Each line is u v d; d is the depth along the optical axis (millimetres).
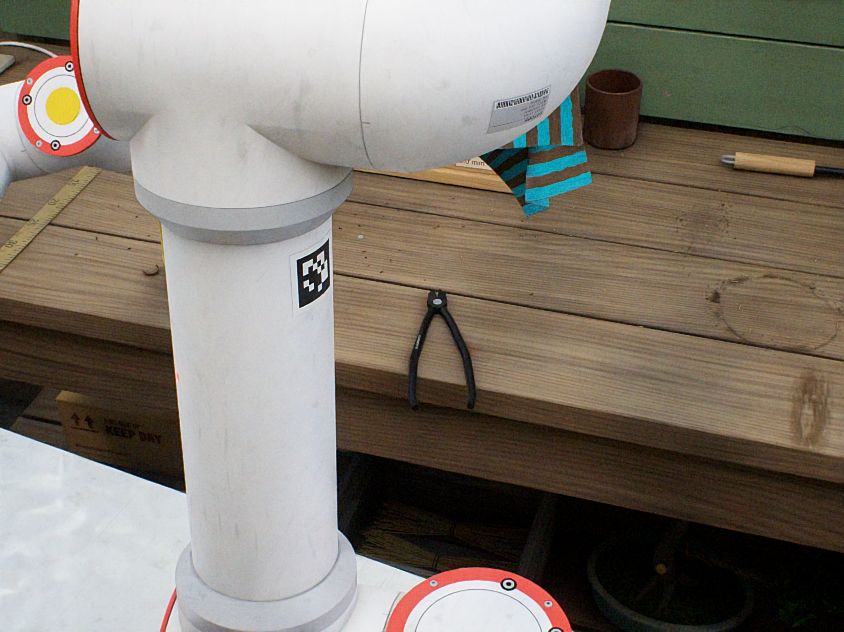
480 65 558
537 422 1301
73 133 983
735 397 1280
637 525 1963
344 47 554
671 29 1673
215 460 703
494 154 1328
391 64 551
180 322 672
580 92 1763
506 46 560
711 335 1363
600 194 1598
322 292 673
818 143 1726
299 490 718
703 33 1662
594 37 603
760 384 1296
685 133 1721
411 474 2061
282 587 747
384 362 1333
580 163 1240
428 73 554
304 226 631
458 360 1334
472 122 572
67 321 1429
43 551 1116
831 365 1319
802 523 1298
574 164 1240
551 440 1336
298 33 557
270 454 697
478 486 1922
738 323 1378
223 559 738
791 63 1646
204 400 685
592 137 1686
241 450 694
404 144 576
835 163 1651
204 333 662
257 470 701
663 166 1651
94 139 979
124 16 574
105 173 1657
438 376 1313
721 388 1291
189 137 592
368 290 1438
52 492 1174
